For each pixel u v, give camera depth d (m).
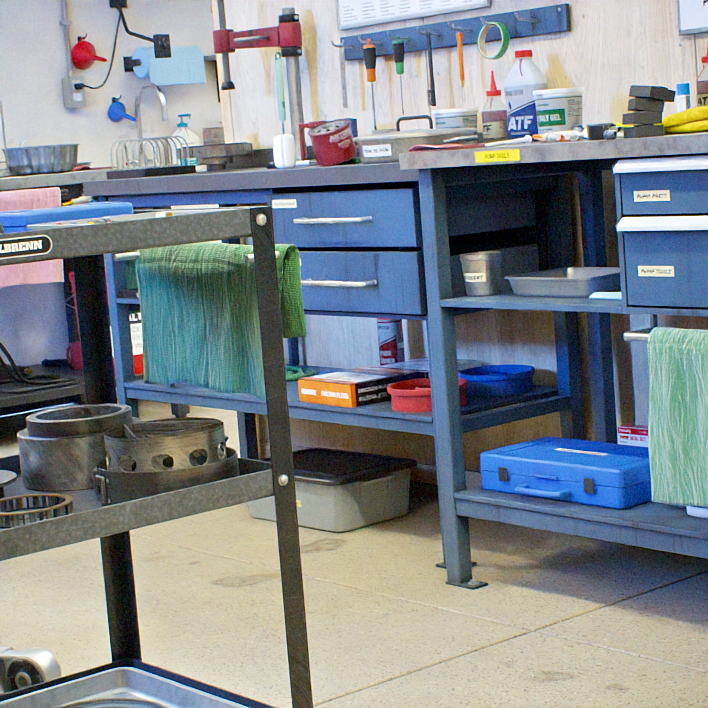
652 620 3.208
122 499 2.124
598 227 3.769
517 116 3.848
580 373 3.922
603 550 3.759
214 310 2.338
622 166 3.023
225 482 2.113
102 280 2.467
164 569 3.895
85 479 2.286
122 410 2.348
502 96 4.028
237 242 4.869
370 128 4.410
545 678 2.920
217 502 2.107
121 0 6.733
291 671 2.190
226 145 4.627
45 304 6.587
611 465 3.286
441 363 3.498
